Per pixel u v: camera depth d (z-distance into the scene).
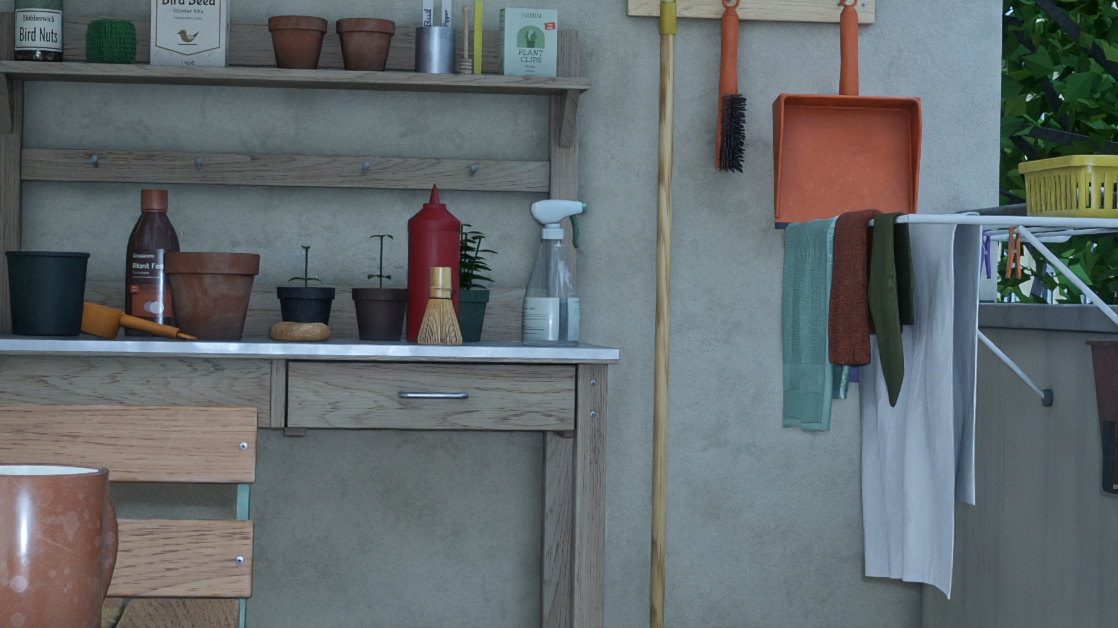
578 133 3.745
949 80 3.866
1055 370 3.211
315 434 3.744
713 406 3.822
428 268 3.504
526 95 3.781
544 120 3.785
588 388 3.349
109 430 1.680
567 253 3.743
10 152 3.636
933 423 2.673
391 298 3.585
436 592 3.770
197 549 1.664
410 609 3.765
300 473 3.742
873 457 2.931
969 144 3.871
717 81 3.818
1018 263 2.939
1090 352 3.073
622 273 3.802
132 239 3.585
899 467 2.836
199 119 3.718
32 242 3.688
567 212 3.425
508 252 3.779
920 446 2.729
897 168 3.786
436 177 3.728
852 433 3.851
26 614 1.076
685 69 3.812
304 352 3.281
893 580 3.861
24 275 3.482
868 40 3.848
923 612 3.848
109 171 3.666
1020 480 3.355
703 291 3.819
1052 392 3.222
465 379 3.332
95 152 3.663
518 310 3.748
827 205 3.761
